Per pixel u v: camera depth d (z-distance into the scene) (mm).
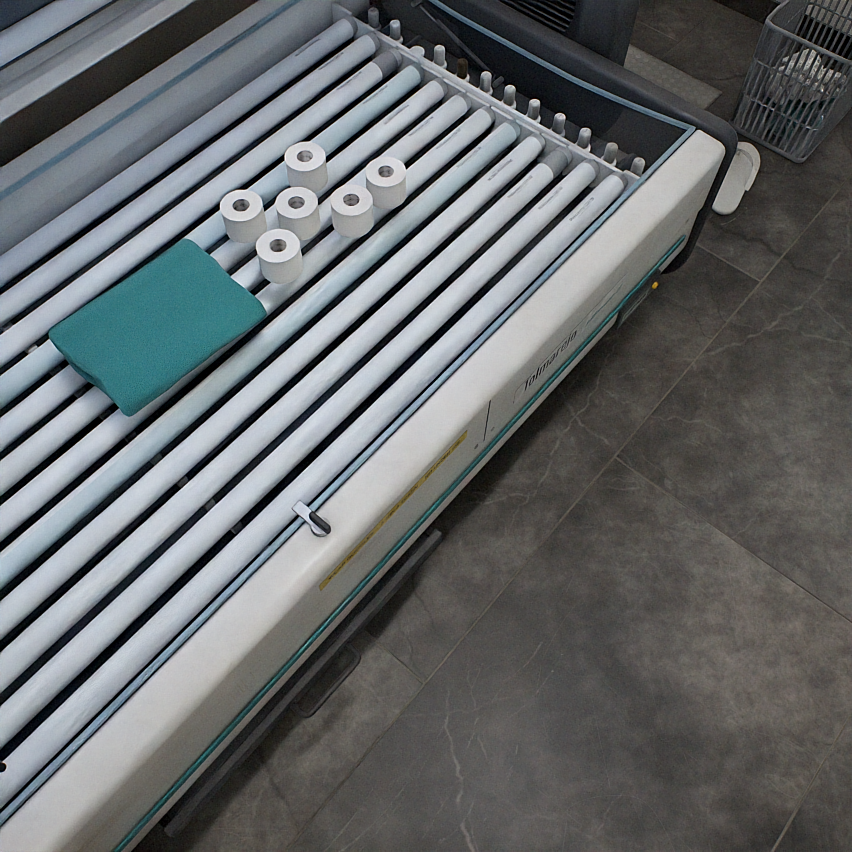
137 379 1162
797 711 1484
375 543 1159
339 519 1076
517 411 1364
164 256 1272
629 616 1562
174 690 971
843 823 1398
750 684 1505
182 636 996
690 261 1978
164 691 970
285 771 1426
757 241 2010
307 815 1393
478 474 1701
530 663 1518
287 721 1465
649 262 1465
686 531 1646
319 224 1337
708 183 1462
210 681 982
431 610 1563
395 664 1514
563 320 1250
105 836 994
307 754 1439
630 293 1486
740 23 2403
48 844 897
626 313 1532
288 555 1051
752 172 2069
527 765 1435
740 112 2221
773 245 2005
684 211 1445
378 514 1096
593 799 1410
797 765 1441
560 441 1740
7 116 1300
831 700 1494
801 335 1878
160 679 975
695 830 1390
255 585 1031
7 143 1603
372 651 1525
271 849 1369
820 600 1583
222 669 989
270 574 1039
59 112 1651
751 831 1390
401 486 1111
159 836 1376
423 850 1370
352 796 1408
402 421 1144
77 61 1350
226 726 1126
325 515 1078
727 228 2029
